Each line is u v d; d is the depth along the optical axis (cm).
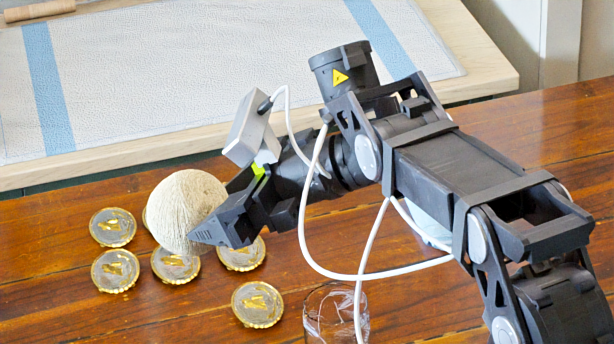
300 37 218.3
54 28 225.6
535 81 217.3
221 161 191.0
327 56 127.1
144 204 183.5
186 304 166.0
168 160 201.7
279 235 176.3
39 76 212.9
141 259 173.8
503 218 110.1
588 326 101.9
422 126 119.2
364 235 175.3
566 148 188.9
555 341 100.9
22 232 179.9
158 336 161.4
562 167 185.2
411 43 214.7
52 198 185.9
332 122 125.4
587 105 197.6
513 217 110.0
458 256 106.0
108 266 171.0
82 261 174.1
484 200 104.4
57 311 166.2
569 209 103.0
